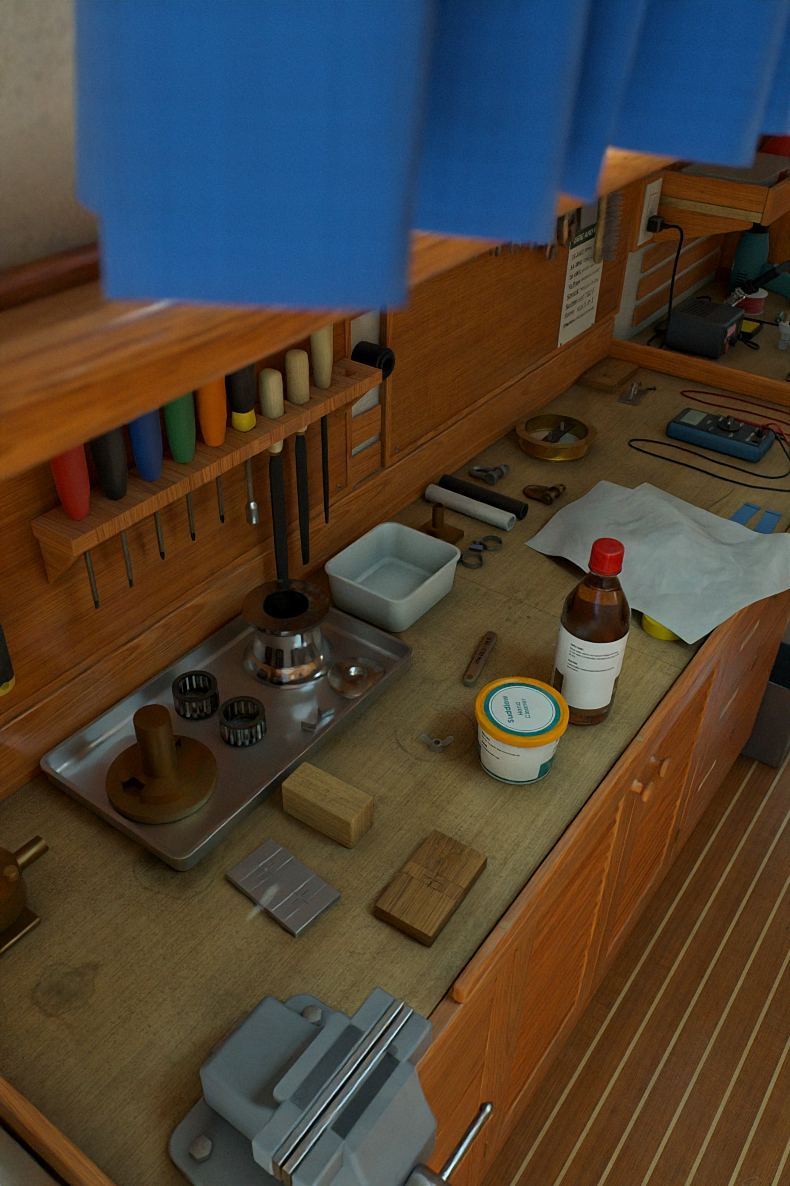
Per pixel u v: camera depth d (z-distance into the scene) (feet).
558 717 3.443
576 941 4.734
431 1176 2.280
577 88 0.622
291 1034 2.504
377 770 3.569
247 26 0.421
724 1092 5.570
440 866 3.156
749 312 7.300
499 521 4.846
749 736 7.446
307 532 4.193
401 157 0.446
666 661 4.081
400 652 4.032
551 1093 5.555
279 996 2.849
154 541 3.592
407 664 3.982
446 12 0.543
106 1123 2.556
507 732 3.378
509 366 5.439
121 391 0.855
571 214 5.265
